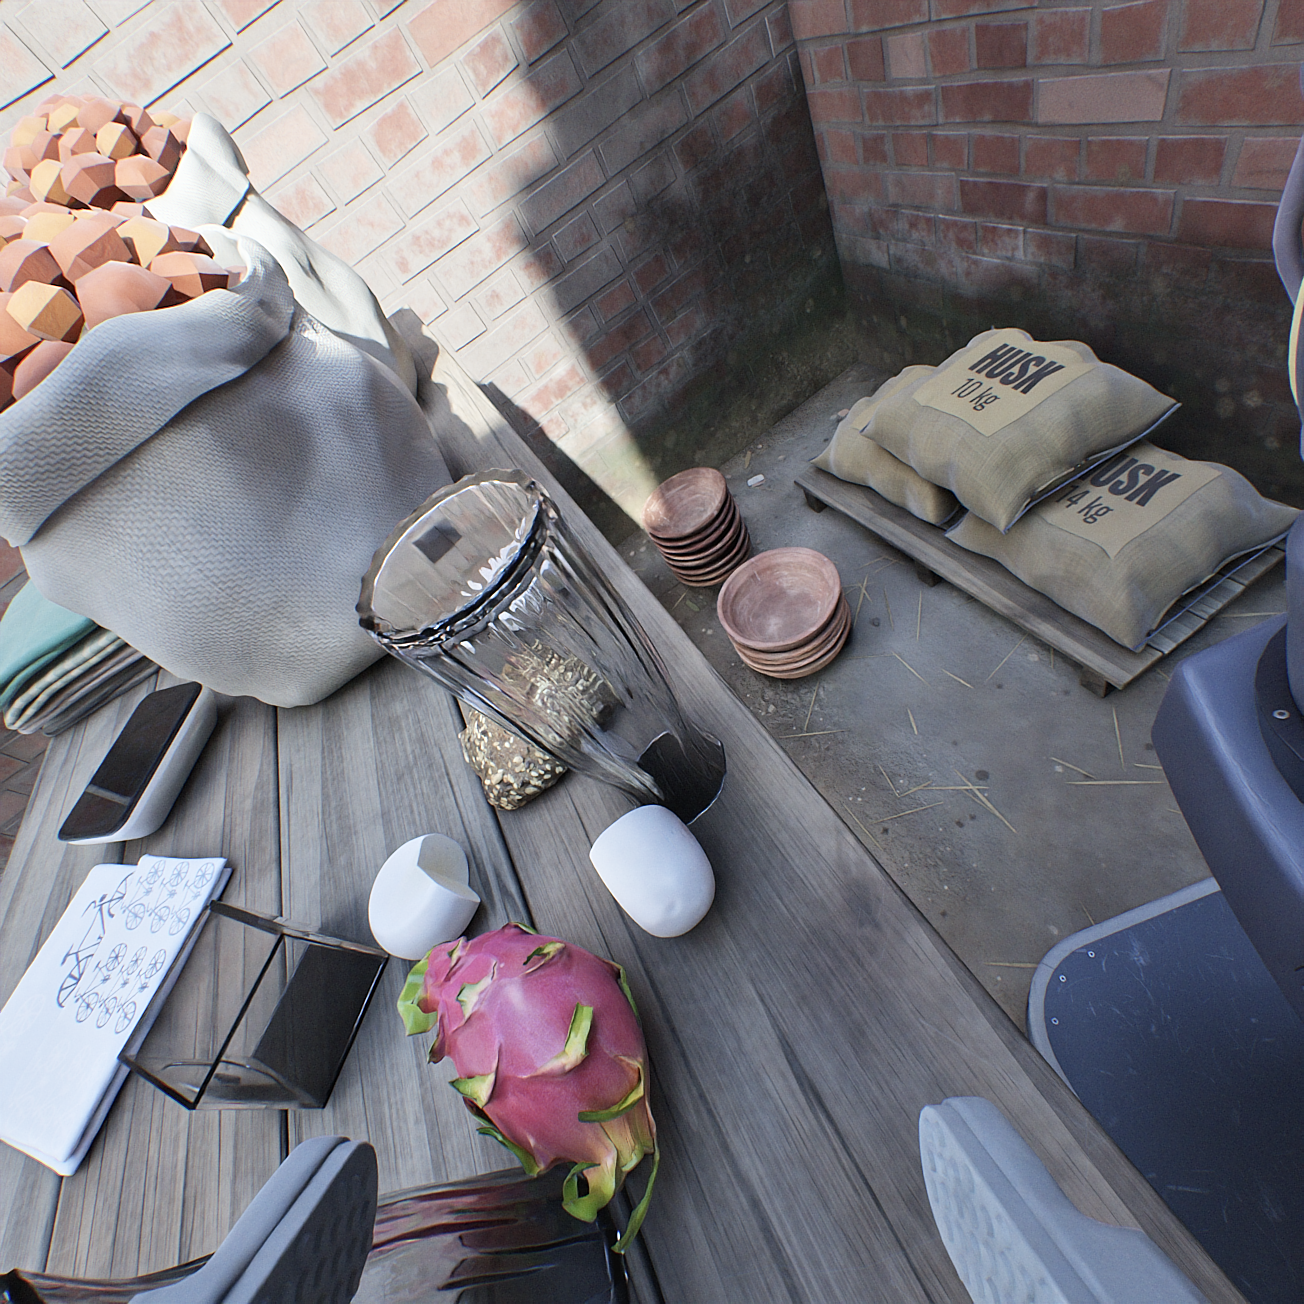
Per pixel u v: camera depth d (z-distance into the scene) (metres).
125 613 0.432
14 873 0.618
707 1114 0.261
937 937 0.263
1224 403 1.196
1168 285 1.147
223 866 0.470
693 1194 0.248
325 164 1.249
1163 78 0.959
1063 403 1.130
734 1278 0.229
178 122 0.674
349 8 1.143
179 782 0.567
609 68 1.369
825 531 1.769
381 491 0.477
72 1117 0.385
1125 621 1.096
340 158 1.254
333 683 0.523
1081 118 1.089
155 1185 0.353
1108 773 1.139
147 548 0.409
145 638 0.439
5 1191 0.396
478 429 0.747
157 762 0.541
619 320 1.696
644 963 0.307
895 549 1.629
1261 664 0.274
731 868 0.316
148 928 0.463
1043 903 1.072
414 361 0.998
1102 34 0.987
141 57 1.066
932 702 1.355
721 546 1.635
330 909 0.414
